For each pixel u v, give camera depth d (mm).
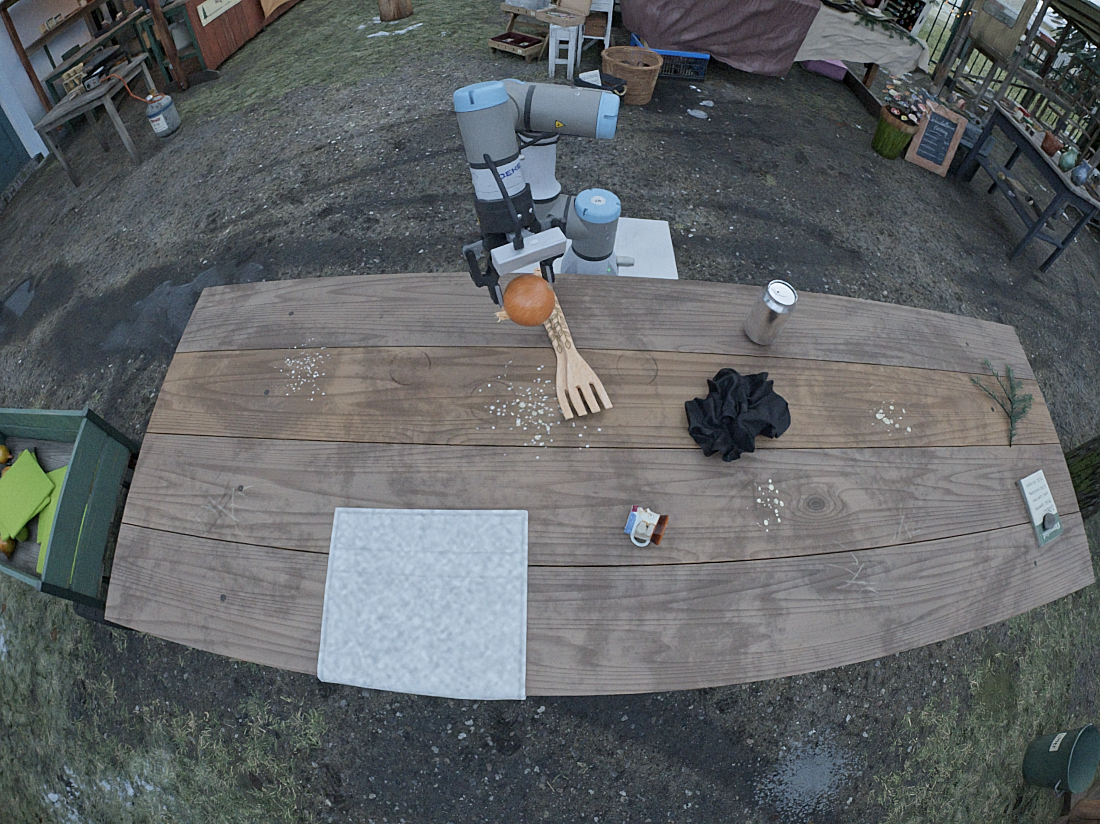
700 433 742
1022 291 2178
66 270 1939
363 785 1046
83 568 882
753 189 2276
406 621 598
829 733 1147
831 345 851
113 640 1120
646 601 630
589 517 683
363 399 753
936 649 1252
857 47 2437
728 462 730
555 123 554
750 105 2783
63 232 2128
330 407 744
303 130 2462
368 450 713
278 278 1864
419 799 1044
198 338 800
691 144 2441
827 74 3299
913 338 879
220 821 908
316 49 3195
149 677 1090
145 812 851
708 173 2309
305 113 2575
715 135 2518
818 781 1073
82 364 1629
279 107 2649
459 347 806
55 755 835
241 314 829
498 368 790
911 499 709
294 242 1969
